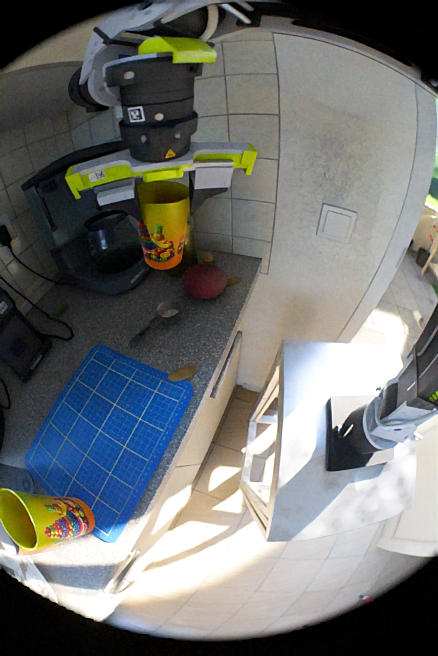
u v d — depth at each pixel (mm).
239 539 575
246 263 494
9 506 65
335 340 617
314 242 412
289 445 273
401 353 1187
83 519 126
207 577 384
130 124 93
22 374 283
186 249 415
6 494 71
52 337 373
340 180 281
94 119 296
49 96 121
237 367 974
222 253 532
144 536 294
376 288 413
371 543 321
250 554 496
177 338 355
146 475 203
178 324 376
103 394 284
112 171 139
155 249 274
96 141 358
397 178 209
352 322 528
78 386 292
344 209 317
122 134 102
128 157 131
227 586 323
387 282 385
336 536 466
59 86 104
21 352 267
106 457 216
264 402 672
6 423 226
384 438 185
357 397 294
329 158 258
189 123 102
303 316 598
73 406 267
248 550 517
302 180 318
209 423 664
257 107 226
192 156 136
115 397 281
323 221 358
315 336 641
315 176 300
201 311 394
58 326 394
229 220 459
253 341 801
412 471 169
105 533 132
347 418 271
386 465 202
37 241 425
